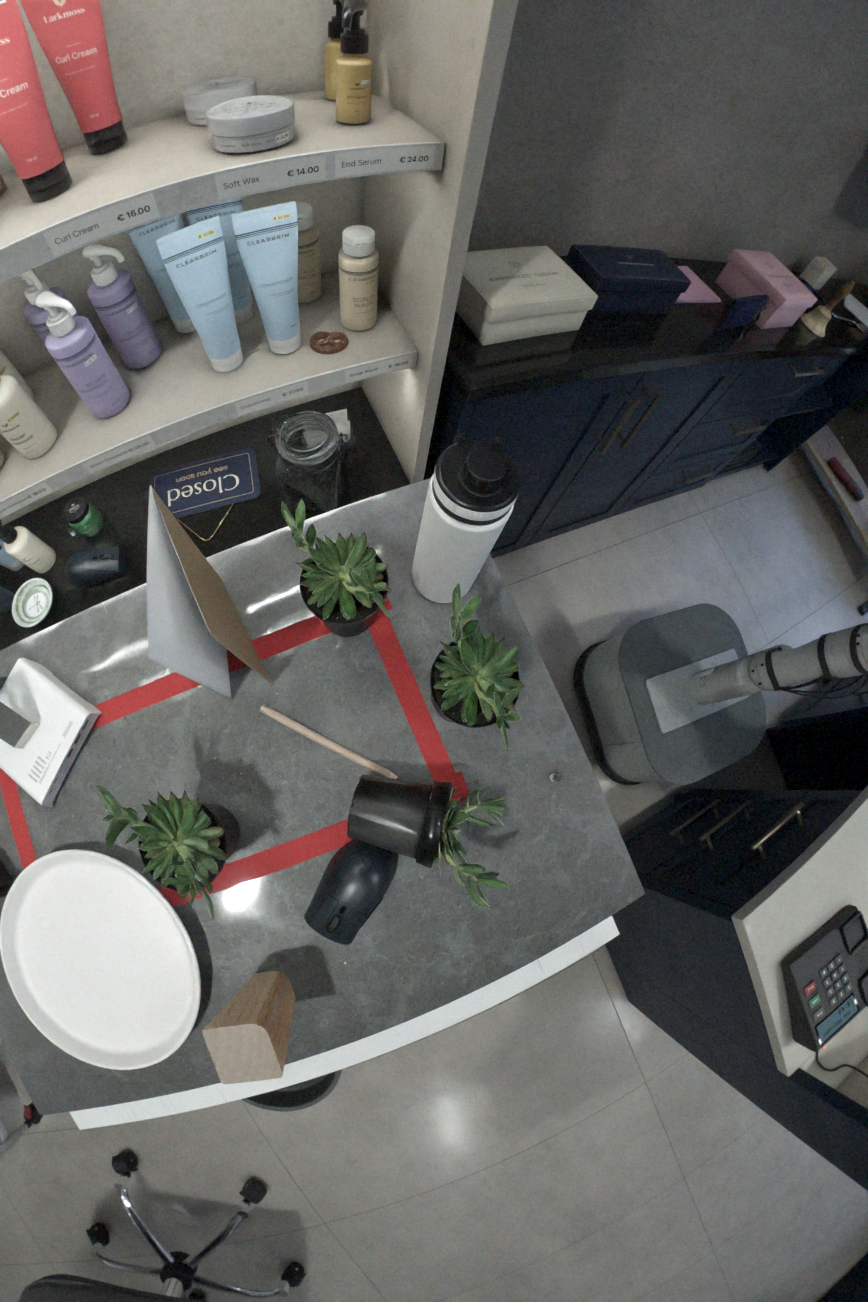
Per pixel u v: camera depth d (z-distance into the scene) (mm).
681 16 306
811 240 808
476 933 459
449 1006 435
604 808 509
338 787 489
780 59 354
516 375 617
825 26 287
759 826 836
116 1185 741
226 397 526
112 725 478
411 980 438
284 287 459
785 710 1499
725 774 1410
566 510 1289
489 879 395
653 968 934
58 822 439
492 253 598
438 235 396
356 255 460
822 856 608
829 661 690
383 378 752
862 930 542
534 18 312
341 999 425
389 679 527
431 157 314
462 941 455
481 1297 784
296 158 277
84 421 500
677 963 809
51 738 438
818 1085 440
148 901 423
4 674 475
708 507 1706
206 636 447
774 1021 523
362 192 498
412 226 432
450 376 638
